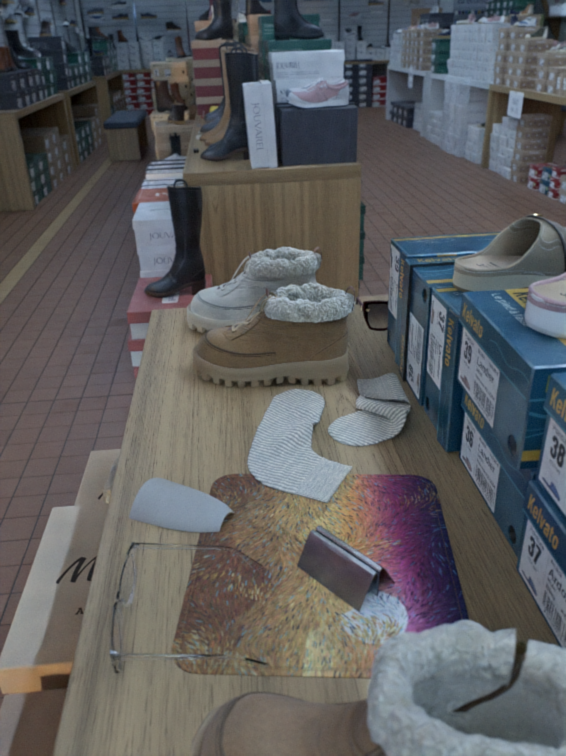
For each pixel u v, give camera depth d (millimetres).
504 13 11292
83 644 631
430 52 8554
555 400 580
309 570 700
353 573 664
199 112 4702
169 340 1253
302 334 1032
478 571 700
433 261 995
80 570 962
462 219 5013
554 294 671
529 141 5885
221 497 822
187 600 674
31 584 940
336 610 657
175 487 813
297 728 456
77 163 7640
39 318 3492
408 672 407
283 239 2937
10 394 2752
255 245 2937
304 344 1042
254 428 965
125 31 12079
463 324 773
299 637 629
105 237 4869
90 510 1083
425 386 978
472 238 1106
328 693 576
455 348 825
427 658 416
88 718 562
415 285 981
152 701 574
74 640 850
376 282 3828
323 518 781
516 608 654
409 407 990
